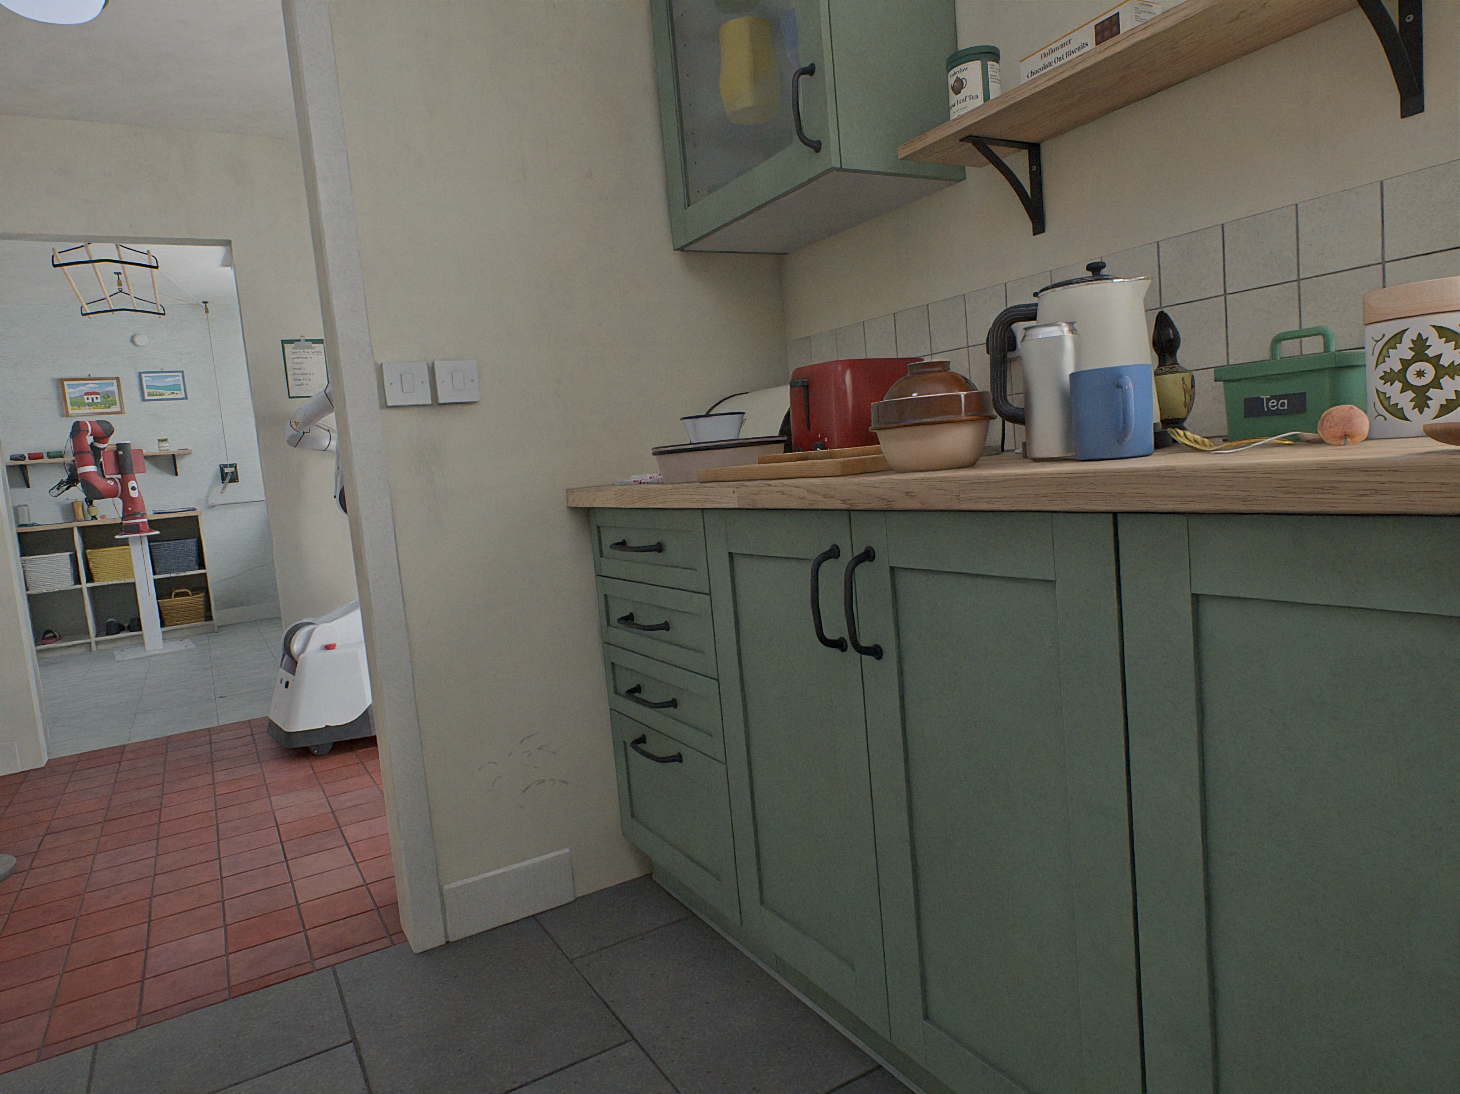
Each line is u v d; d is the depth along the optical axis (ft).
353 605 11.896
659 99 6.725
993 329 4.139
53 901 7.548
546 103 6.425
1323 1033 2.489
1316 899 2.460
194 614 21.991
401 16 5.931
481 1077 4.830
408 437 6.048
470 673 6.307
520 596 6.462
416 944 6.148
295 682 10.863
